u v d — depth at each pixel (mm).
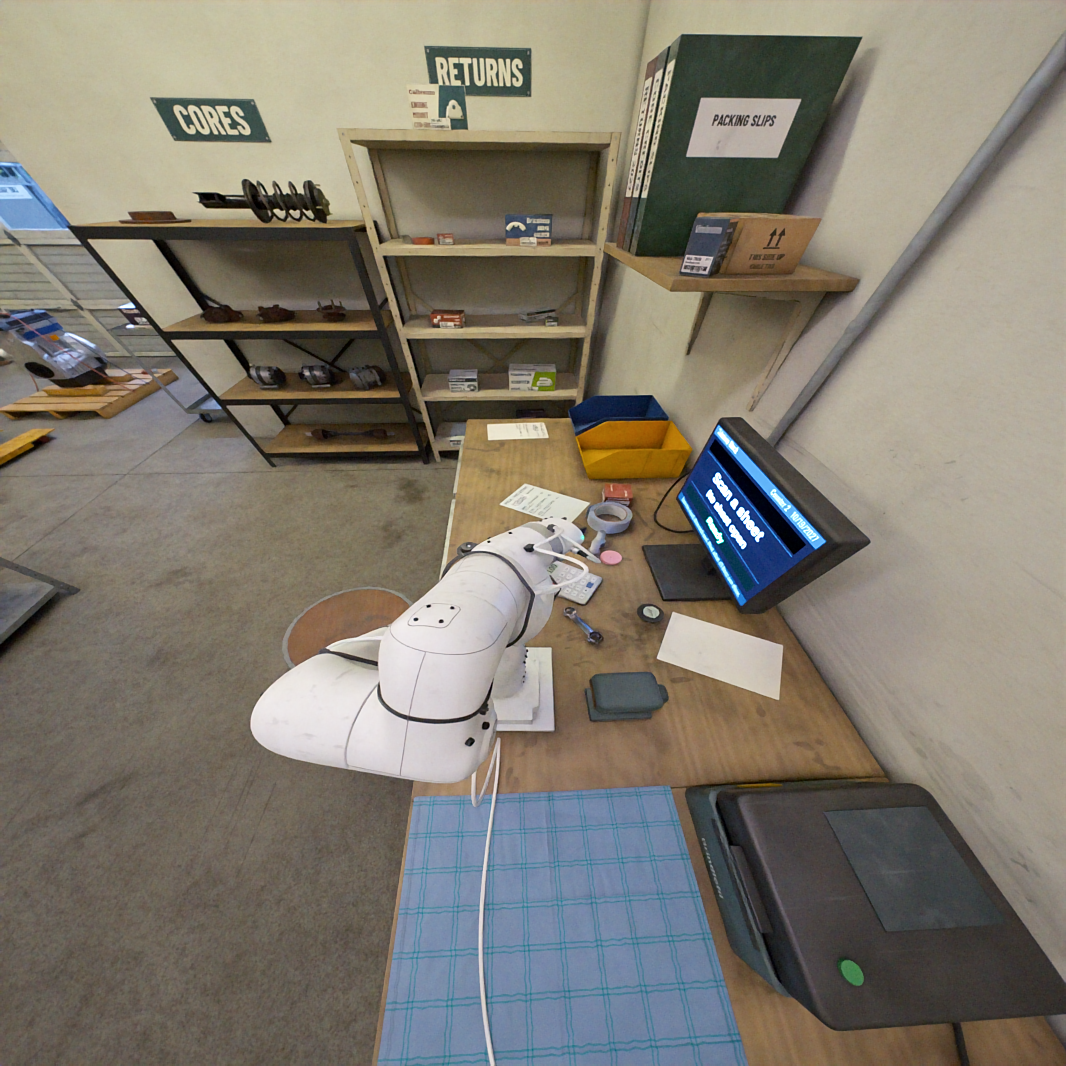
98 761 1285
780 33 727
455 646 211
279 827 1156
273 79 1438
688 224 716
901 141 517
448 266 1995
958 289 460
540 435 1346
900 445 537
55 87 1433
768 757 587
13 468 2604
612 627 759
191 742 1331
